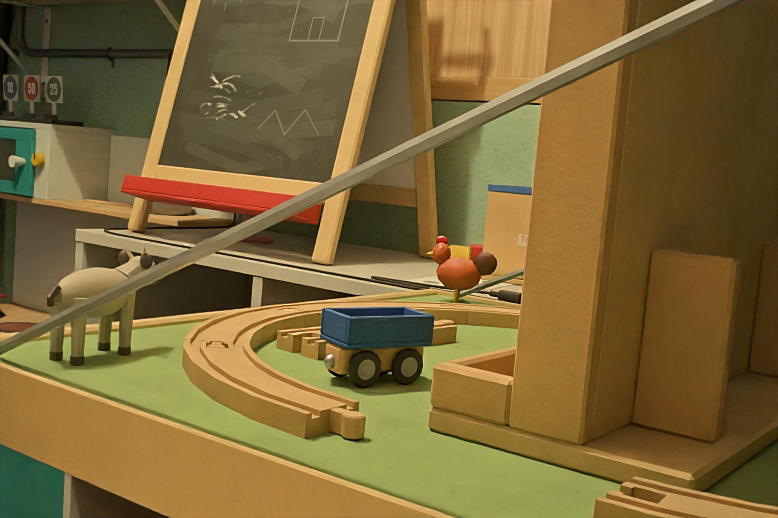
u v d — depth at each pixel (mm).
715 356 452
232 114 1474
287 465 400
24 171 1939
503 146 1493
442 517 356
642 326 474
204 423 461
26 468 1742
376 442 455
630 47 321
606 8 419
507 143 1488
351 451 438
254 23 1490
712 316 452
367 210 1652
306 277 1233
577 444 435
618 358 456
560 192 435
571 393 435
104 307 565
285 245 1540
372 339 555
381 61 1479
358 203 1663
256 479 411
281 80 1431
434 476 413
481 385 463
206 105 1511
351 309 579
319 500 390
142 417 453
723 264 448
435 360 654
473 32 1521
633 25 420
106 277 567
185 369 559
